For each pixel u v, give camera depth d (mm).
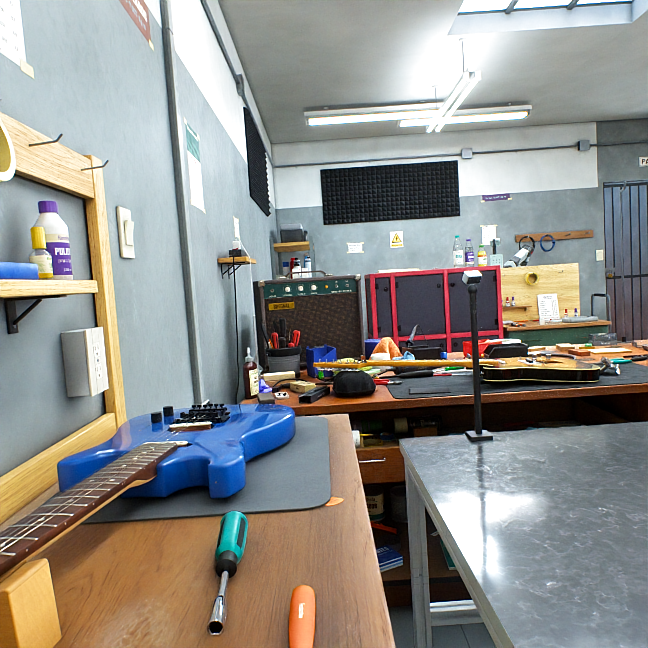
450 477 1227
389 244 6020
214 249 2370
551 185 5969
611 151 5941
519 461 1299
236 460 718
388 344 2520
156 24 1682
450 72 4185
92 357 958
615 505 1029
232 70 3211
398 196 5966
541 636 677
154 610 489
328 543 592
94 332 973
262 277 4225
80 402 999
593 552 866
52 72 975
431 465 1312
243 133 3637
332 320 2594
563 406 2337
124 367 1227
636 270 7265
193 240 1985
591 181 5965
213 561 570
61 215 973
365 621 453
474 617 1535
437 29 3437
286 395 1974
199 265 2055
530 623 703
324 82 4217
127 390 1236
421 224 6003
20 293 652
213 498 703
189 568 558
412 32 3455
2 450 753
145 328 1388
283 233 5121
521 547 897
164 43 1746
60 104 998
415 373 2152
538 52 3912
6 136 713
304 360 2573
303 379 2305
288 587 511
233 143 3153
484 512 1037
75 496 574
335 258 6032
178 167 1774
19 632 412
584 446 1375
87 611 494
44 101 939
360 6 3082
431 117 4999
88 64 1138
